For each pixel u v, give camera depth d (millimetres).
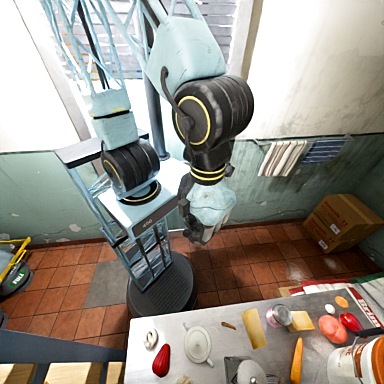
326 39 849
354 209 1577
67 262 1717
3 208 1369
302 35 826
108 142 415
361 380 441
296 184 1602
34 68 791
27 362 285
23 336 282
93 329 1309
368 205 1631
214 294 1496
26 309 1408
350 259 1743
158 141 663
